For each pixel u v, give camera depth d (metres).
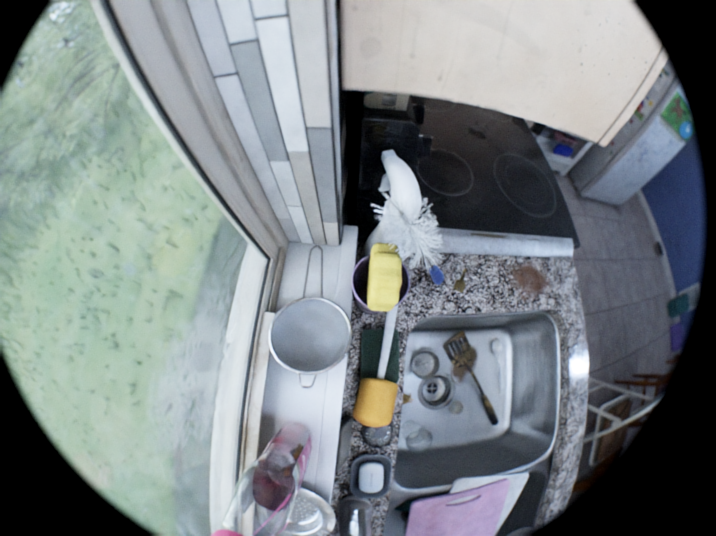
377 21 0.127
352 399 0.341
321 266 0.334
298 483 0.142
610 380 0.799
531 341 0.471
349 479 0.260
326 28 0.106
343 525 0.167
